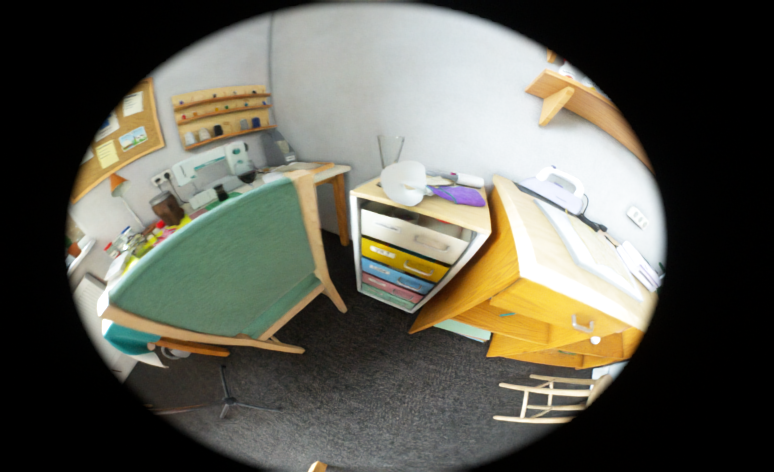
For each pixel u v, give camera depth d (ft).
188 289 0.460
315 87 1.597
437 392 1.520
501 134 1.191
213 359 1.619
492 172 1.660
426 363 2.049
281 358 2.038
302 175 0.753
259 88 1.546
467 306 1.087
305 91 1.711
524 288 0.611
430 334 2.525
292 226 0.938
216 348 1.642
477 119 1.209
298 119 2.328
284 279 1.188
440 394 1.474
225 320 0.767
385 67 1.009
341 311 2.921
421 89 1.179
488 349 2.063
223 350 1.762
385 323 2.760
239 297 0.837
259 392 1.339
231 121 1.748
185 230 0.411
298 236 1.050
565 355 1.083
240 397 1.113
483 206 1.272
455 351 2.171
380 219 1.489
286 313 1.588
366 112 1.801
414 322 2.719
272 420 0.864
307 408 1.256
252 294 0.944
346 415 1.208
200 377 1.134
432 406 1.280
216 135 1.615
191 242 0.432
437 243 1.350
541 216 0.774
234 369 1.600
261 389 1.406
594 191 0.728
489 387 1.352
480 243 1.079
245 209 0.606
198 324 0.556
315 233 1.186
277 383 1.594
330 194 3.647
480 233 1.038
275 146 2.606
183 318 0.452
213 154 1.485
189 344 1.121
